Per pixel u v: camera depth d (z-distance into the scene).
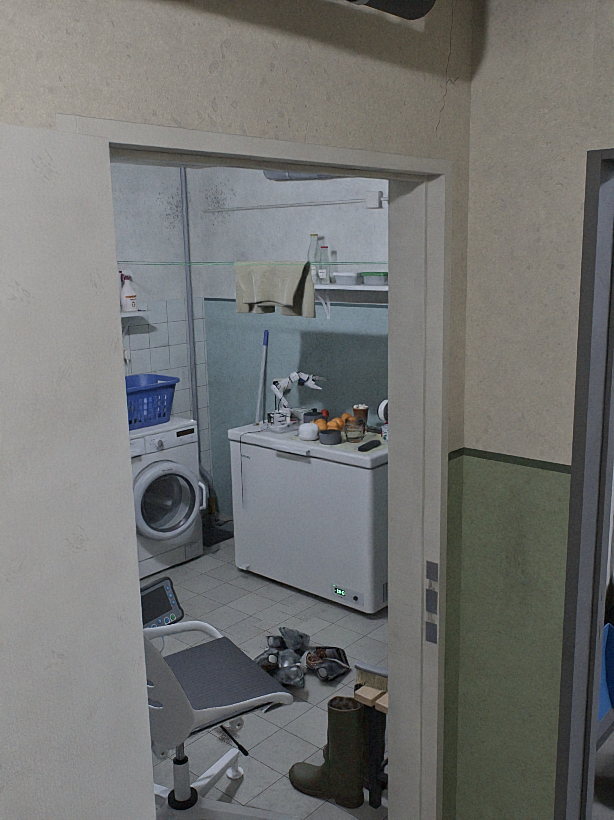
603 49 1.529
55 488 0.977
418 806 2.036
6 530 0.920
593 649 1.851
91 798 1.081
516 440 1.796
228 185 5.000
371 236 4.336
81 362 0.994
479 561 1.917
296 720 3.137
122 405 1.063
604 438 1.747
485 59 1.691
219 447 5.492
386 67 1.496
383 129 1.512
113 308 1.033
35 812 0.997
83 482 1.016
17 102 0.966
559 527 1.761
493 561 1.891
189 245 5.192
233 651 2.608
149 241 4.950
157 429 4.445
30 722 0.977
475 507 1.898
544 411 1.738
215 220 5.133
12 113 0.963
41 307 0.934
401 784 2.079
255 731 3.072
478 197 1.756
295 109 1.328
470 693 2.002
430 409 1.817
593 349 1.648
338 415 4.716
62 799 1.035
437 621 1.908
